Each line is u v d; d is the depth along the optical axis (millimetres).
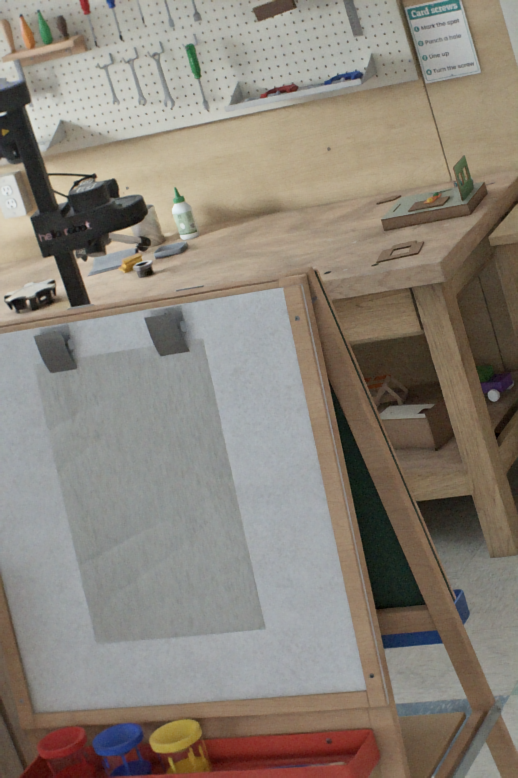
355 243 5182
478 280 5591
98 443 3363
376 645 3250
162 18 5555
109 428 3350
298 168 5634
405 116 5477
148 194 5811
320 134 5574
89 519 3396
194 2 5451
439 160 5494
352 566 3230
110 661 3434
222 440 3279
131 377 3318
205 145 5696
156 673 3405
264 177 5676
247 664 3339
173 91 5629
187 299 3265
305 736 3321
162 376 3297
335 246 5206
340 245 5202
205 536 3322
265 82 5532
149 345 3295
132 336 3303
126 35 5609
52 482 3409
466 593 5007
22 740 3786
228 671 3355
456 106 5421
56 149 5814
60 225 4722
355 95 5499
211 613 3345
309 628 3286
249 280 3260
